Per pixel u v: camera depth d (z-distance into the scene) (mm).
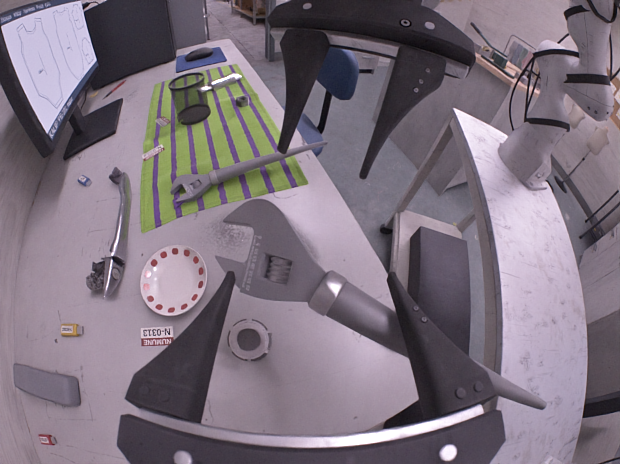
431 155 757
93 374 204
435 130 1270
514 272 314
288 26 125
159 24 550
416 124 1400
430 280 774
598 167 1343
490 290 326
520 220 381
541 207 418
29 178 327
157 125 468
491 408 207
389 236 1238
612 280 530
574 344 231
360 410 228
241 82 586
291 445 57
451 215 1360
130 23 484
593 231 1263
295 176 404
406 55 102
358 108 1903
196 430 58
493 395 58
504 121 939
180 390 67
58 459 97
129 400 59
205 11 2554
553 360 222
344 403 232
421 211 1350
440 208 1380
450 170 1273
